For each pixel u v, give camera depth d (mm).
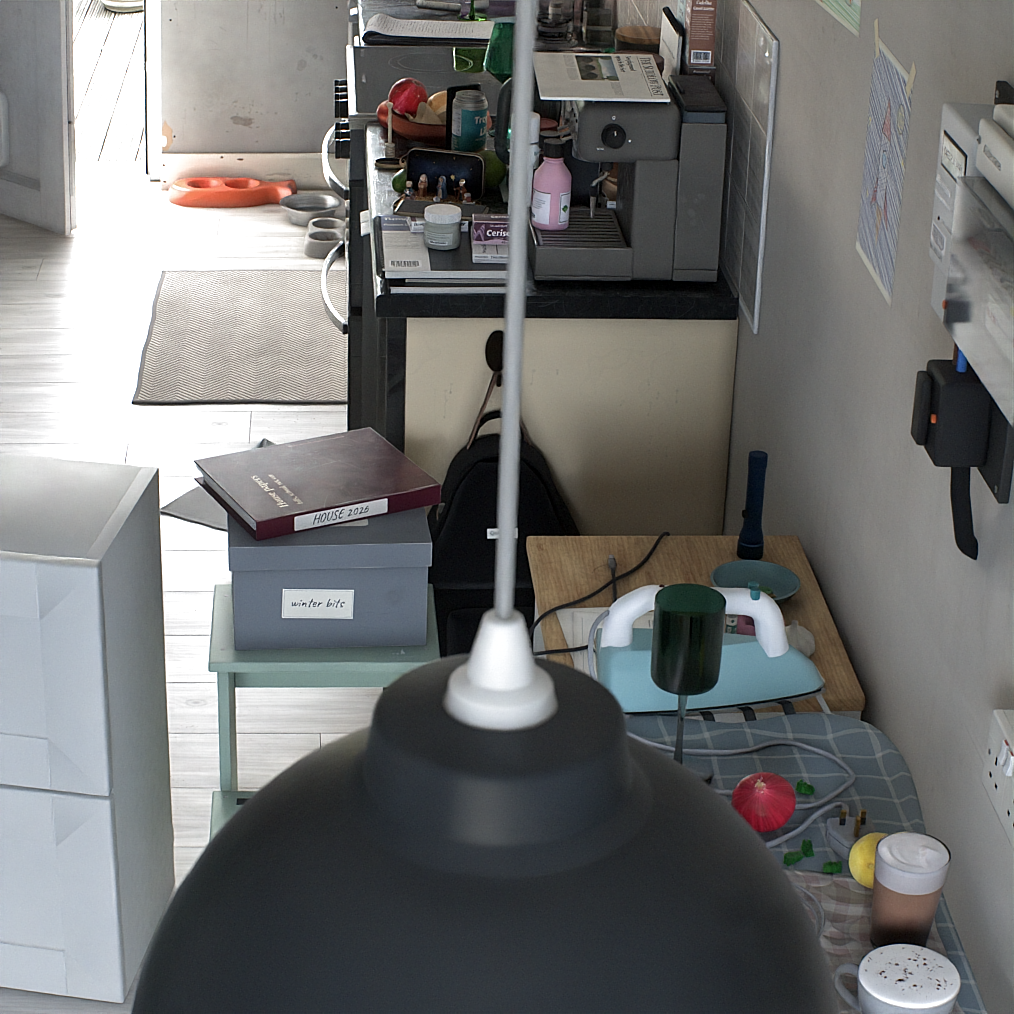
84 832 3419
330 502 3608
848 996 2194
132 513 3406
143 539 3484
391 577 3592
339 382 5876
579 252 3878
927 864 2231
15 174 6961
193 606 4771
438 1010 789
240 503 3594
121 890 3501
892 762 2634
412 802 825
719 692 2737
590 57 3968
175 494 5259
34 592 3257
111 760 3385
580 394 3949
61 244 6816
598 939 804
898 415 2834
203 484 3729
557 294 3859
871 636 2975
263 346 6087
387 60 5192
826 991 881
